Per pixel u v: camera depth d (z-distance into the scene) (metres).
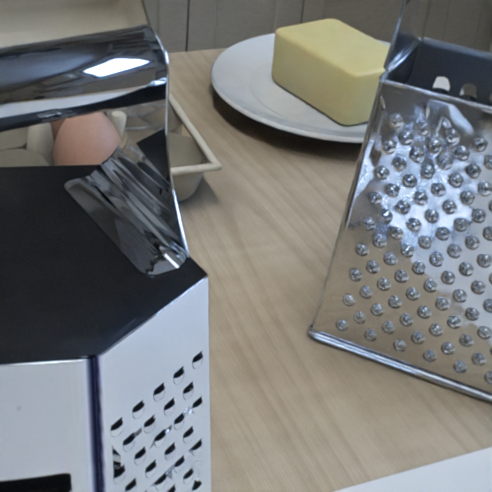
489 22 2.388
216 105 0.743
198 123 0.716
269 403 0.472
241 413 0.465
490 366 0.477
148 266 0.276
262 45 0.802
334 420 0.466
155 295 0.266
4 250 0.278
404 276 0.475
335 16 2.188
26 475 0.257
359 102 0.701
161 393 0.273
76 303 0.260
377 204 0.465
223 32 2.098
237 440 0.450
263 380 0.486
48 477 0.413
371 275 0.485
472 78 0.486
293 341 0.513
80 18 0.727
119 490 0.273
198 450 0.304
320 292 0.551
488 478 0.441
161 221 0.286
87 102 0.254
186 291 0.268
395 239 0.470
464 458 0.450
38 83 0.244
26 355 0.241
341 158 0.687
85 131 0.570
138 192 0.295
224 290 0.546
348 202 0.473
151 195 0.288
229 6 2.070
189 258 0.282
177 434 0.291
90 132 0.570
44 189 0.308
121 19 0.733
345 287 0.494
